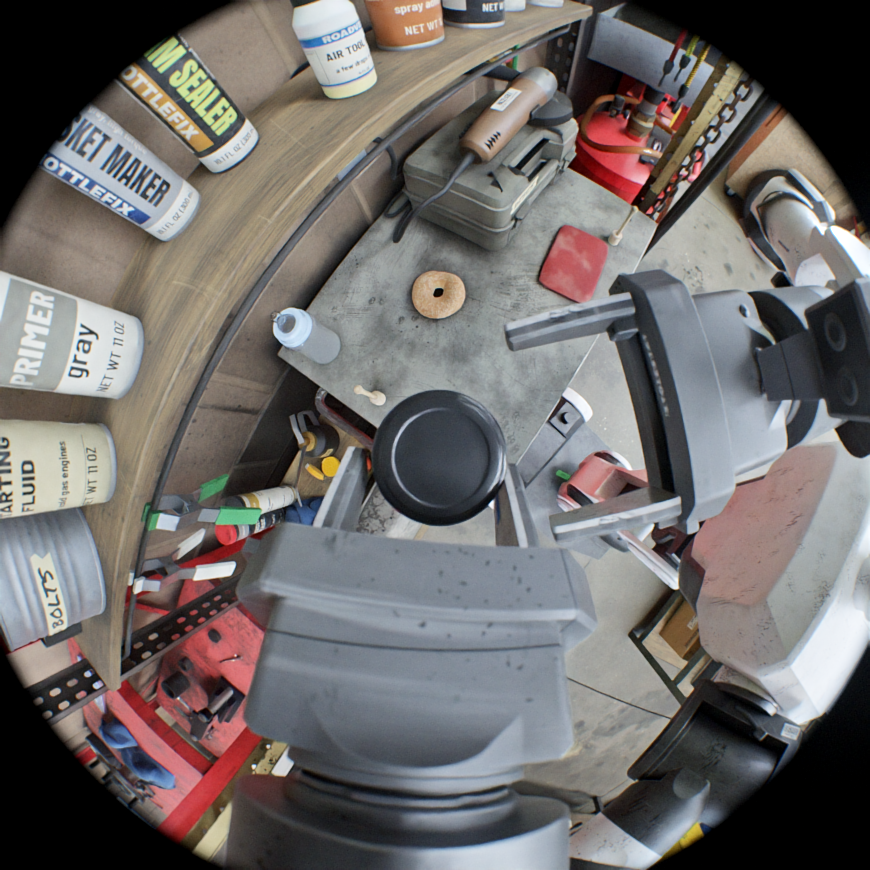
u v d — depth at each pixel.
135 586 0.227
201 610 0.476
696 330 0.102
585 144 0.681
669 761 0.131
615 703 1.366
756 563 0.185
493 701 0.060
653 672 1.345
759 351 0.091
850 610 0.081
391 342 0.530
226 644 0.620
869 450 0.063
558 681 0.064
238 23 0.087
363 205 0.507
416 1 0.096
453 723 0.055
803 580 0.126
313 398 0.838
